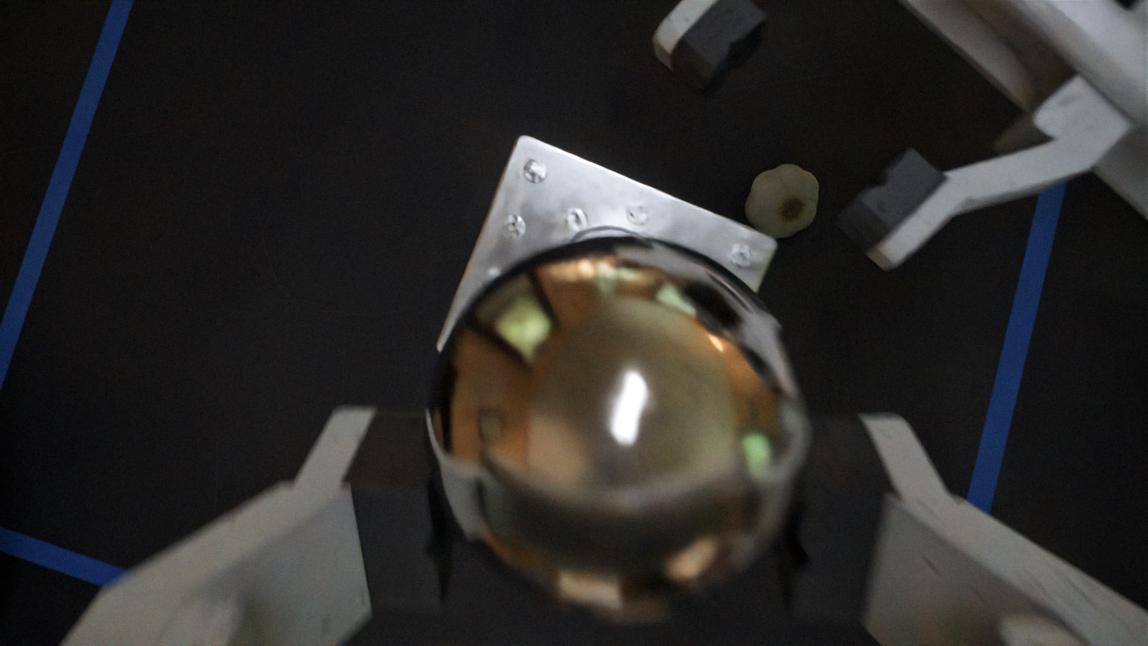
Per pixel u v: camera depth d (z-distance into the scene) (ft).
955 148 1.813
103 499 1.862
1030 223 1.786
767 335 0.248
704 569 0.236
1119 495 1.718
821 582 0.292
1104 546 1.710
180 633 0.221
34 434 1.888
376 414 0.323
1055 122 0.496
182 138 1.936
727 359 0.231
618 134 1.867
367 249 1.879
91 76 1.967
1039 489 1.730
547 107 1.885
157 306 1.899
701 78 0.546
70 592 1.845
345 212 1.892
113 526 1.854
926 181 0.512
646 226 0.728
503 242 0.735
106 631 0.223
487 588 1.785
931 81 1.832
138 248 1.916
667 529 0.224
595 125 1.873
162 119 1.944
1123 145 0.555
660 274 0.243
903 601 0.276
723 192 1.838
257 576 0.256
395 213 1.883
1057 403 1.745
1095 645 0.212
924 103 1.828
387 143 1.902
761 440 0.232
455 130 1.894
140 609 0.229
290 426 1.850
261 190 1.910
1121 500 1.717
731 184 1.839
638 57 1.882
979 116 1.817
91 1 1.987
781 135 1.842
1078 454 1.732
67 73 1.972
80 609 1.840
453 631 1.781
